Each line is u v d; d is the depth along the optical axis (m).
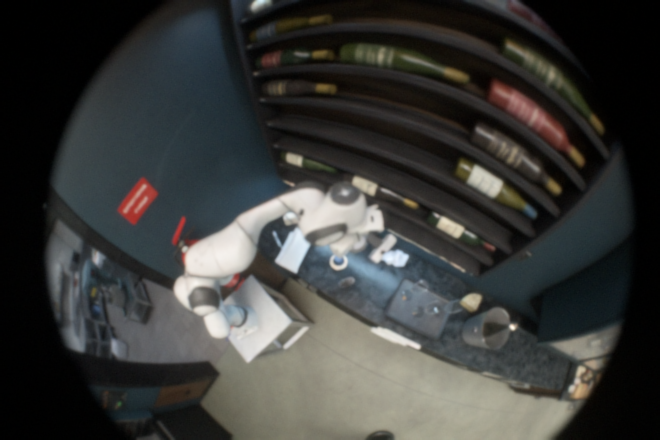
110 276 1.016
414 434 0.929
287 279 1.847
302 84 0.421
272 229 1.105
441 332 0.750
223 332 0.570
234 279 0.848
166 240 0.540
